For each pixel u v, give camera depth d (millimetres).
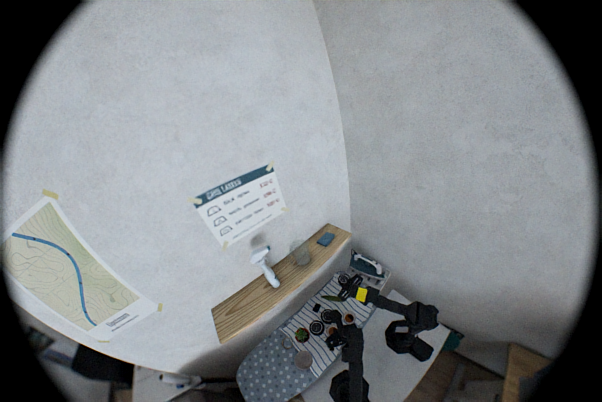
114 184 187
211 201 373
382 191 668
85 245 145
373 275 837
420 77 280
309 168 589
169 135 250
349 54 393
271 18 256
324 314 656
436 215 480
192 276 379
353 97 514
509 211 214
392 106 418
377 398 299
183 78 216
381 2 172
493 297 294
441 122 313
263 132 415
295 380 414
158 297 304
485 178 264
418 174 479
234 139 365
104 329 159
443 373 452
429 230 535
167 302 327
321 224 758
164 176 271
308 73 434
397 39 242
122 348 192
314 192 651
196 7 128
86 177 133
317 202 685
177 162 284
